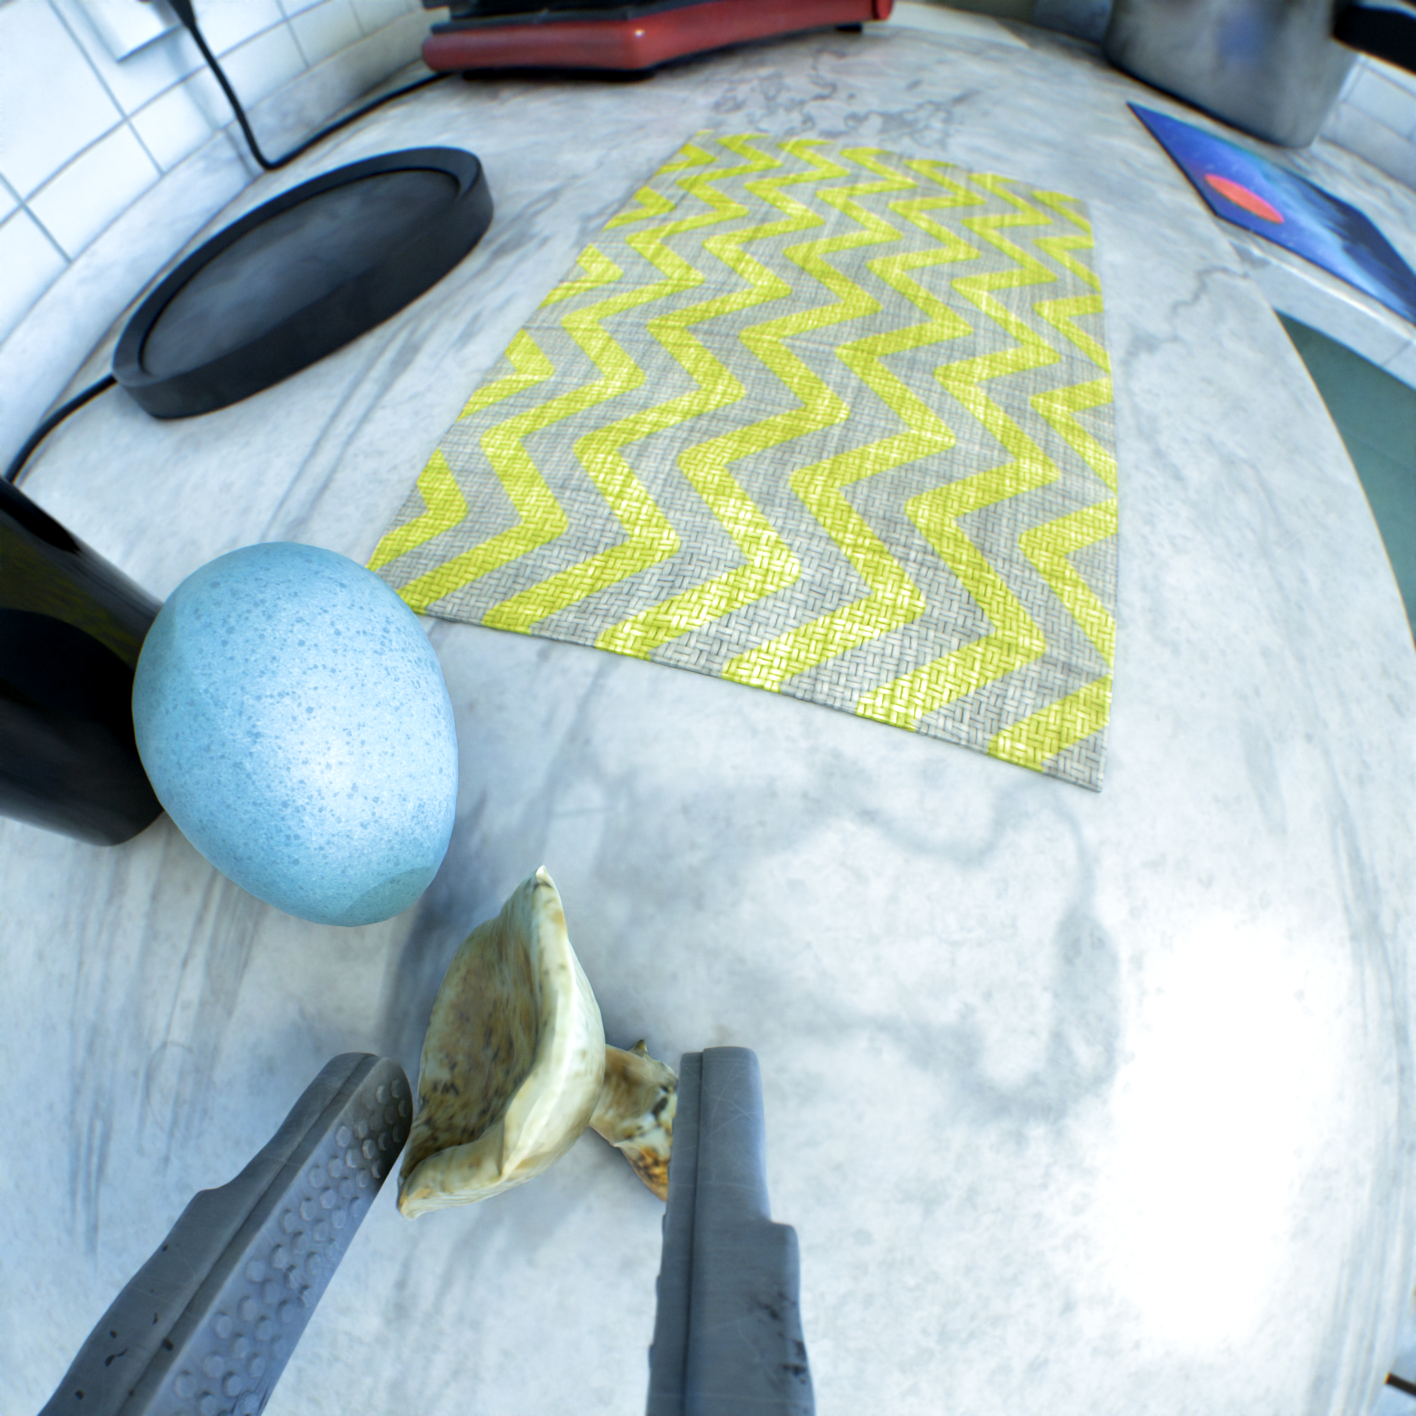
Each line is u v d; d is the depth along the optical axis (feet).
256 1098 0.418
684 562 0.467
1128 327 0.507
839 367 0.502
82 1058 0.437
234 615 0.274
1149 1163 0.359
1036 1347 0.341
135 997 0.443
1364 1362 0.290
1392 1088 0.340
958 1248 0.362
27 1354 0.381
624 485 0.488
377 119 0.842
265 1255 0.209
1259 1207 0.340
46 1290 0.395
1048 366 0.490
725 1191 0.223
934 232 0.551
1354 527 0.438
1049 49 0.822
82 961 0.455
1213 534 0.446
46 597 0.283
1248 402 0.478
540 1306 0.375
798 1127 0.387
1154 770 0.410
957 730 0.423
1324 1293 0.314
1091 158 0.617
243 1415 0.169
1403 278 0.544
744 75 0.732
